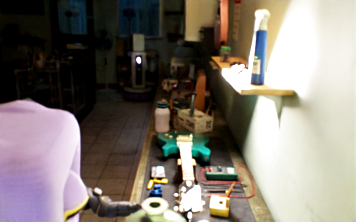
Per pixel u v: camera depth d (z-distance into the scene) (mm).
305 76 998
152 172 1560
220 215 1265
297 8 1078
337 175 799
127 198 2927
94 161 3646
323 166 871
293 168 1081
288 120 1134
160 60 7142
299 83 1044
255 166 1564
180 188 1224
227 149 1923
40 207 550
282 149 1189
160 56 7119
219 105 2802
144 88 6151
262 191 1438
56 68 3927
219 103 2804
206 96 3214
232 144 2002
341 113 785
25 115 773
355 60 732
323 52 885
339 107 795
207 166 1686
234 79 1231
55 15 6885
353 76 738
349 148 748
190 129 2214
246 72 1297
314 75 936
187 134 1989
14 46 7039
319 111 900
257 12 1108
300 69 1038
